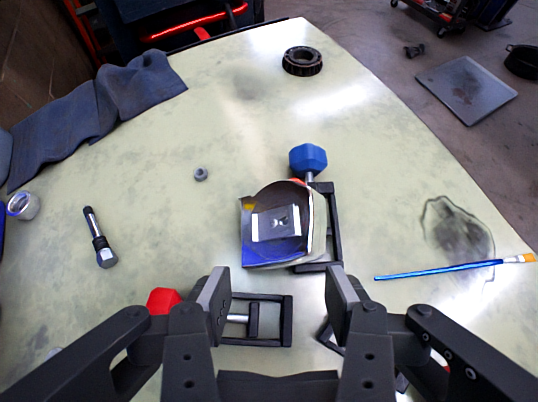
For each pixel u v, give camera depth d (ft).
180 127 0.999
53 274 0.714
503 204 4.065
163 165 0.914
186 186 0.869
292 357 0.611
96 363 0.182
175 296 0.611
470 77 5.902
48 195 0.864
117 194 0.860
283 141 0.950
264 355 0.615
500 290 0.654
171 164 0.915
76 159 0.945
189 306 0.274
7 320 0.641
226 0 2.089
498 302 0.637
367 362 0.168
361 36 6.690
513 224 3.859
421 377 0.220
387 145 0.935
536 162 4.518
